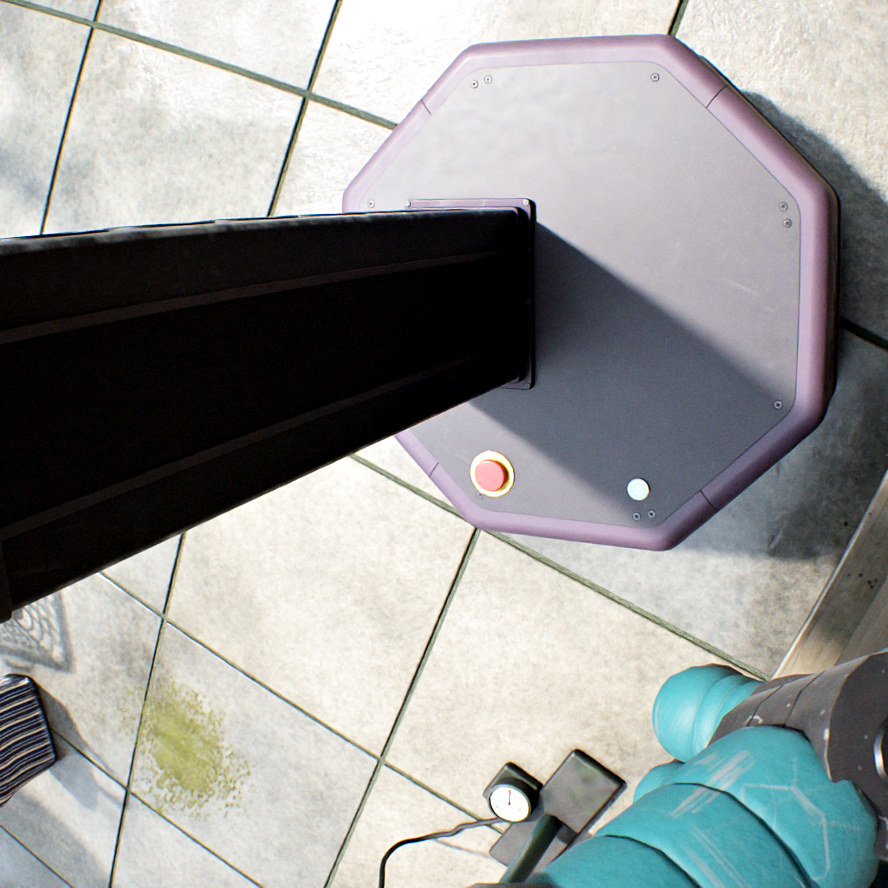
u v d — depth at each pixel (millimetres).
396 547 1394
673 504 941
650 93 862
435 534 1362
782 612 1172
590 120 893
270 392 590
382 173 997
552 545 1289
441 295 793
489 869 1457
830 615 871
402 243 726
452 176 965
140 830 1816
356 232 665
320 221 625
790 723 69
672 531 950
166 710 1688
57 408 434
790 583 1160
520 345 955
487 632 1362
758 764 64
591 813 1335
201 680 1629
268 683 1560
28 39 1502
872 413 1074
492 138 938
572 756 1328
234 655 1578
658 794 66
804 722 67
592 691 1311
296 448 622
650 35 863
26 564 422
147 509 498
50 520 433
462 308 832
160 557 1602
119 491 475
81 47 1453
